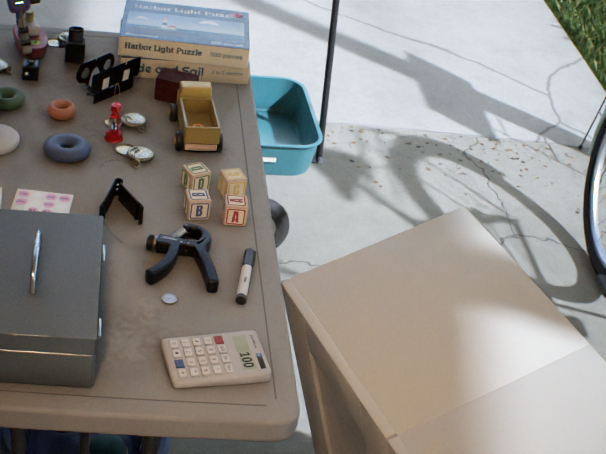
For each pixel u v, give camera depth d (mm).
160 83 2325
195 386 1662
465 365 1746
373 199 3580
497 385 1708
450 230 1973
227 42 2411
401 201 3596
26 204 1971
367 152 3813
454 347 1776
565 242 3551
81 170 2089
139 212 1963
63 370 1602
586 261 3481
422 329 1813
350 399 1776
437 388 1720
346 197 3565
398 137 3931
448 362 1755
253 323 1808
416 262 1926
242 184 2078
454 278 1887
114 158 2140
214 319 1801
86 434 1946
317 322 1851
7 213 1785
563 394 1678
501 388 1703
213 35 2429
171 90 2328
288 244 3310
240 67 2420
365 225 3453
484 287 1863
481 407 1681
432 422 1673
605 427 1621
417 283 1889
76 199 2011
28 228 1762
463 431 1653
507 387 1703
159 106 2327
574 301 3297
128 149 2154
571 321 3214
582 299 3312
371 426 1714
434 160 3841
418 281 1893
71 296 1644
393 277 1907
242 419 1629
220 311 1820
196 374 1665
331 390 1909
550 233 3581
